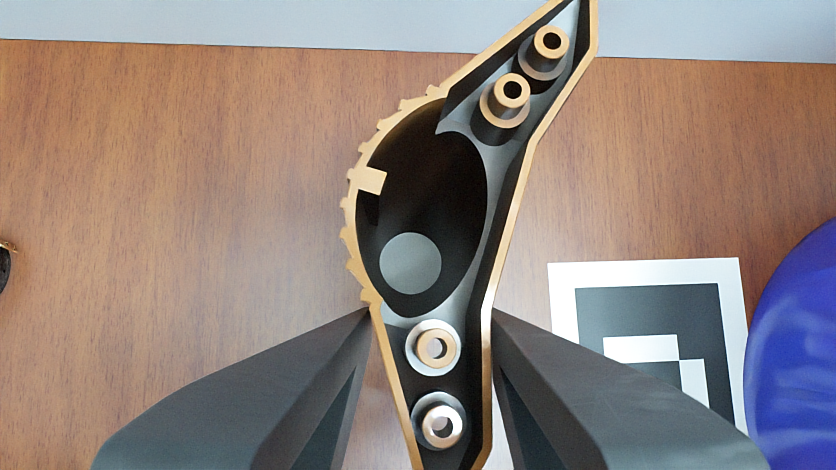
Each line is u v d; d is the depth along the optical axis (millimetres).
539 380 96
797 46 295
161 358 261
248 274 270
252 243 273
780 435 252
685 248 290
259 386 90
